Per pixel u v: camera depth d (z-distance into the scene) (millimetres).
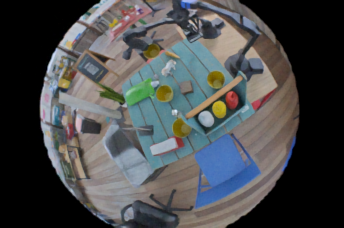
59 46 1951
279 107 996
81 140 2467
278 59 1015
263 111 1111
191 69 767
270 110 1064
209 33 800
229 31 759
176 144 627
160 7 2328
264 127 1072
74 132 2474
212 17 850
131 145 1320
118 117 1873
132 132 1611
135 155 1275
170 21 564
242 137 1179
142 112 853
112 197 1748
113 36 1365
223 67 682
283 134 894
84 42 3188
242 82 392
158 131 776
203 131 591
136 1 2675
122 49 2379
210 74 651
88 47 3547
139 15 1252
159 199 1397
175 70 813
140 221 882
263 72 608
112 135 1476
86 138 2349
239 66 606
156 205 1396
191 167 1347
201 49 766
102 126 2119
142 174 1195
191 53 791
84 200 2172
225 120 567
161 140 755
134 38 590
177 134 670
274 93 1057
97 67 1863
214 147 870
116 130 1459
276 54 1030
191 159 1369
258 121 1124
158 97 761
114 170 1814
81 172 2092
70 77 3652
